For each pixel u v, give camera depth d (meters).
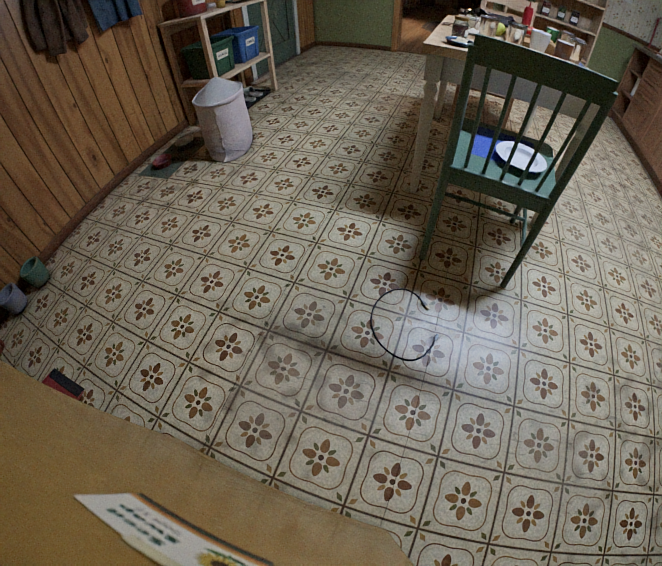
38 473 0.138
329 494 0.802
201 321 1.130
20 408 0.216
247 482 0.660
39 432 0.203
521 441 0.870
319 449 0.879
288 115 2.107
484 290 1.212
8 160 0.945
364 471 0.841
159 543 0.158
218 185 1.618
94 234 1.430
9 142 0.917
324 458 0.863
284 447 0.880
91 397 0.930
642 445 0.803
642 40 1.909
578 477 0.779
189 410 0.934
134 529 0.157
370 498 0.795
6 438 0.143
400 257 1.308
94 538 0.116
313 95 2.333
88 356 1.025
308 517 0.526
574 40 0.948
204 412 0.933
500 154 0.948
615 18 1.904
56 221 1.337
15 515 0.082
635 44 1.803
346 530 0.522
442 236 1.381
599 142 2.110
